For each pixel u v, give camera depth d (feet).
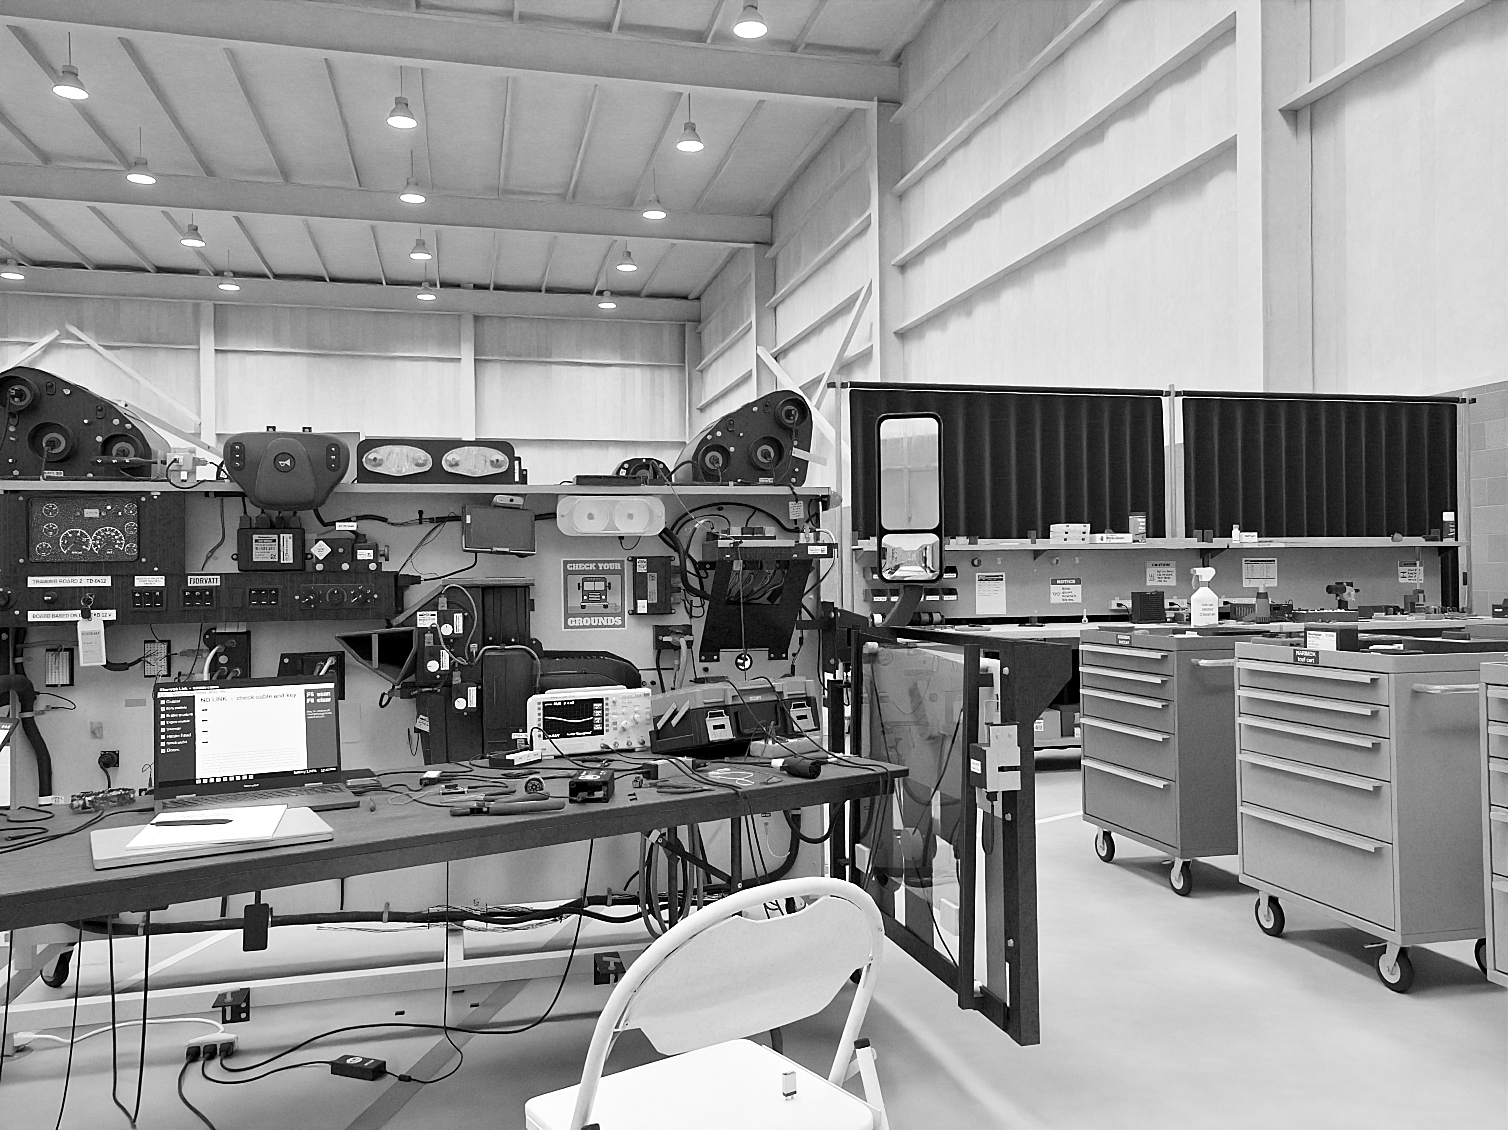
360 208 84.828
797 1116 5.328
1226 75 37.619
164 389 108.985
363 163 81.322
